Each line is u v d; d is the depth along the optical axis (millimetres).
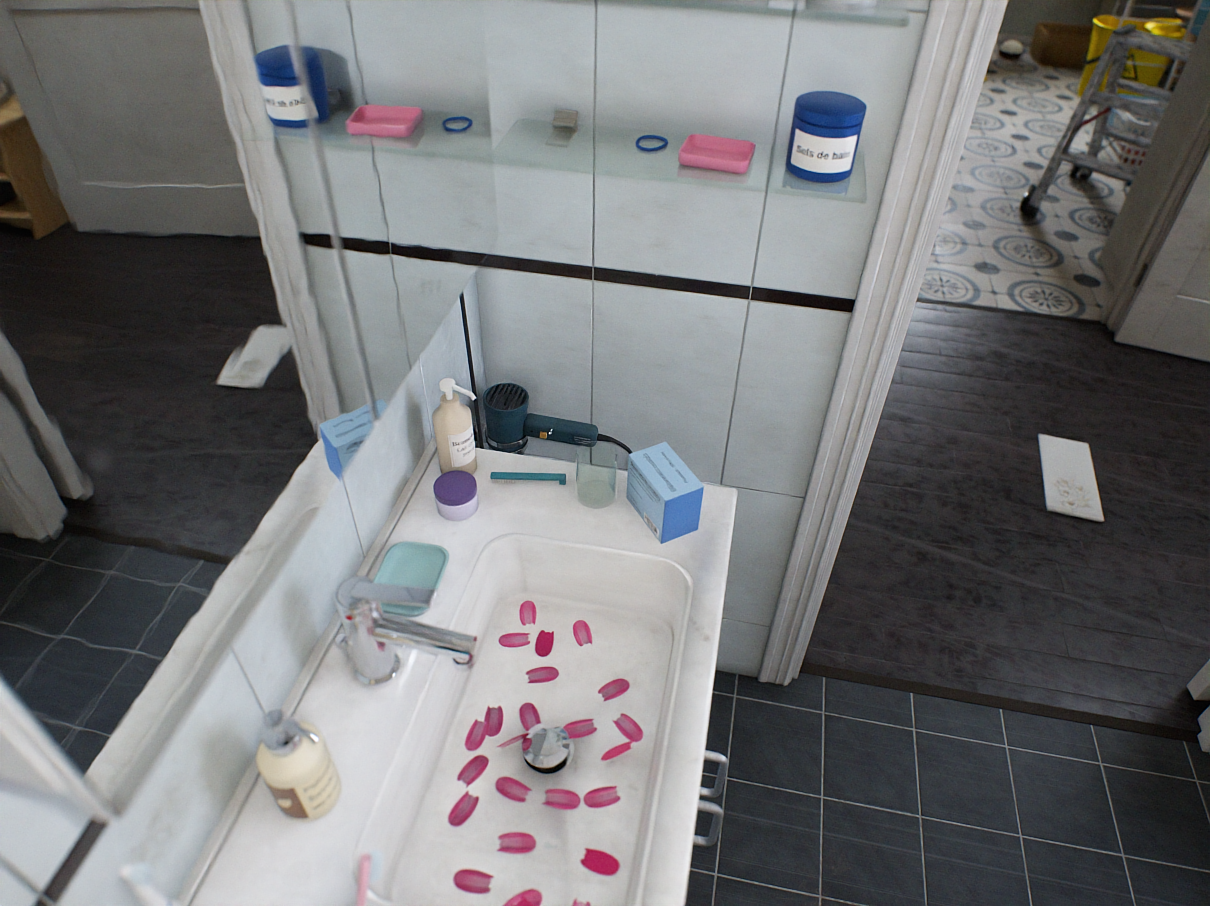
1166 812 1689
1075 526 2304
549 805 955
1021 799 1708
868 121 1065
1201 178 2576
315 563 945
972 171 4158
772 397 1385
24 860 569
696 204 1189
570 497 1177
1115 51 3458
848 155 992
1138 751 1792
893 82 1028
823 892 1565
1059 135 4576
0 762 410
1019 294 3253
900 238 1152
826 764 1762
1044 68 5513
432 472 1210
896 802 1700
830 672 1932
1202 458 2534
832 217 1159
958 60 990
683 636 1005
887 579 2149
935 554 2217
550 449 1572
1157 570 2187
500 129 1175
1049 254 3511
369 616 869
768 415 1412
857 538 2255
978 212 3802
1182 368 2897
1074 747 1798
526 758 987
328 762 800
